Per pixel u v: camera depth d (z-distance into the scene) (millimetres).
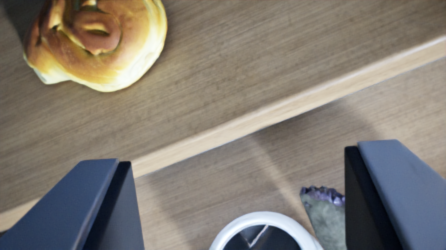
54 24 563
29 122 592
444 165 571
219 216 644
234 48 527
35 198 556
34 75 612
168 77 544
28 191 562
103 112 560
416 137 590
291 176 627
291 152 637
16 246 71
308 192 460
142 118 540
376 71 476
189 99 527
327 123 632
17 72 623
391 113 609
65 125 573
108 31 527
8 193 571
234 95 511
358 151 91
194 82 531
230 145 668
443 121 585
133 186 95
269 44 515
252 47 520
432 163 576
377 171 82
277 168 636
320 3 509
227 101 511
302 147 634
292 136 642
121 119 549
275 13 523
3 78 628
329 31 496
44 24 563
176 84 538
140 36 524
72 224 75
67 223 75
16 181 572
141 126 537
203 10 555
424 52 467
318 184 613
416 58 472
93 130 557
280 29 515
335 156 616
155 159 528
